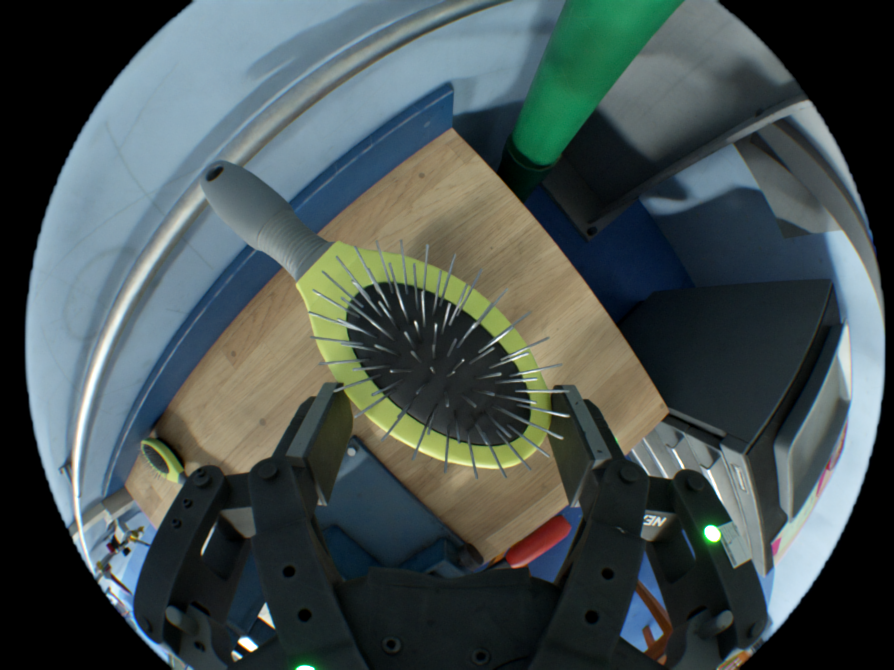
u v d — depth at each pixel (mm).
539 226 424
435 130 382
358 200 411
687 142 501
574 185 937
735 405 360
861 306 289
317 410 91
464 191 416
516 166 494
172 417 425
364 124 303
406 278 109
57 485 128
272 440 435
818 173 212
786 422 283
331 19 146
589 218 949
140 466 429
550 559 1074
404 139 353
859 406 353
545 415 107
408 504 437
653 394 453
